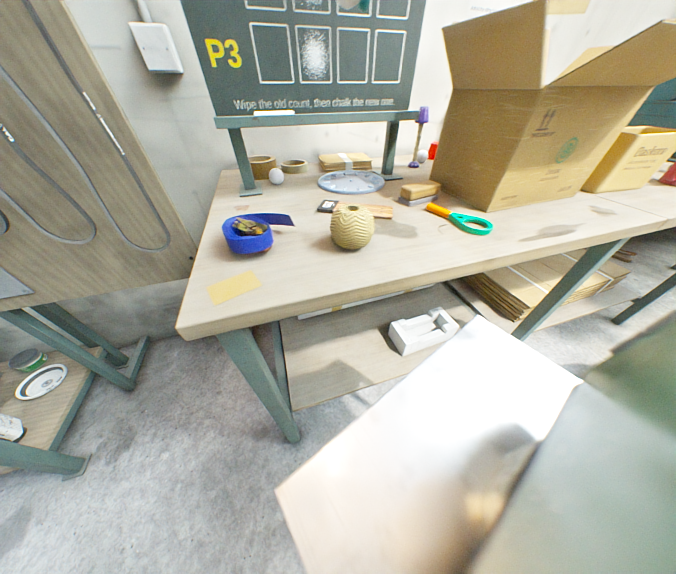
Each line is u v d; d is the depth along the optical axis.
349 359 0.876
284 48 0.448
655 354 0.146
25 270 0.550
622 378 0.156
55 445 0.727
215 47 0.421
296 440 0.827
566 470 0.130
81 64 0.377
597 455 0.119
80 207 0.479
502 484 0.199
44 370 0.857
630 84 0.400
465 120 0.496
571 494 0.113
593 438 0.132
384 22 0.467
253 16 0.410
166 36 0.534
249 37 0.425
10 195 0.455
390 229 0.445
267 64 0.456
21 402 0.790
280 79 0.477
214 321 0.278
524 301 0.956
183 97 0.634
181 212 0.826
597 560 0.080
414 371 0.314
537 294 0.987
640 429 0.109
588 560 0.082
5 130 0.381
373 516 0.208
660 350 0.145
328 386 0.797
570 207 0.524
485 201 0.496
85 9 0.499
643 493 0.084
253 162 0.656
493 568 0.118
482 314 1.045
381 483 0.225
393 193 0.596
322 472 0.232
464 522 0.205
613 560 0.076
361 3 0.273
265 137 0.753
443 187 0.601
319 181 0.662
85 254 0.567
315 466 0.236
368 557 0.190
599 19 0.823
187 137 0.693
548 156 0.453
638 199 0.558
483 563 0.127
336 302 0.325
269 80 0.472
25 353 0.878
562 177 0.510
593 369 0.207
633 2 0.820
